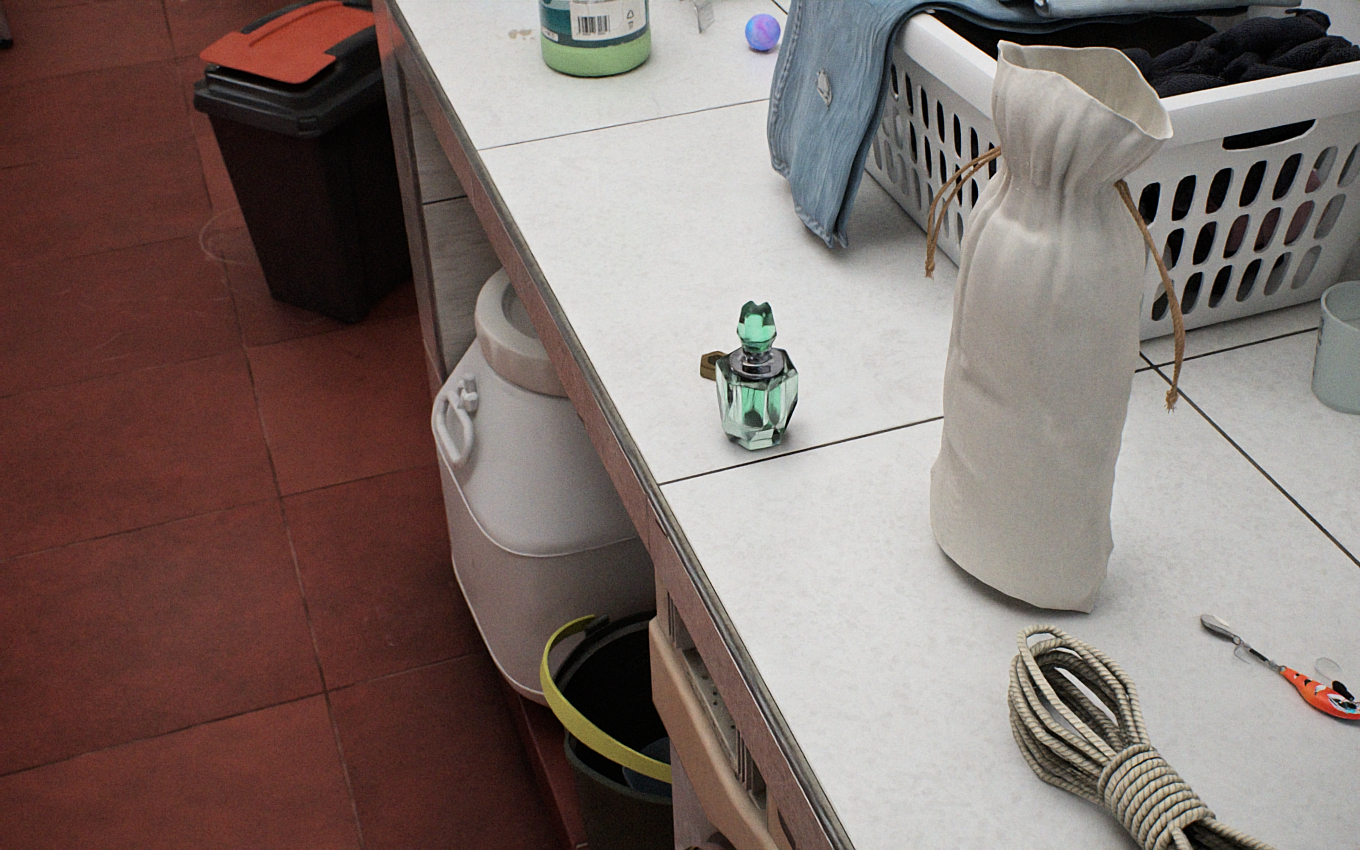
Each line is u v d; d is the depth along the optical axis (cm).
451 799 205.5
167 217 328.8
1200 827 79.4
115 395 278.7
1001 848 83.1
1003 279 85.2
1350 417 111.9
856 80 122.1
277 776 209.2
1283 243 118.3
